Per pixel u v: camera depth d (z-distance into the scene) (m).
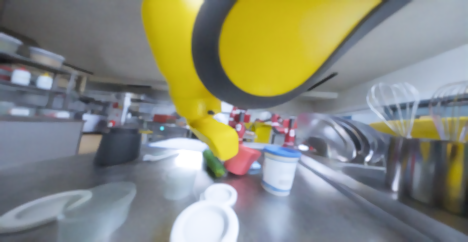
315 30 0.050
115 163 0.289
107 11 1.659
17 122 0.818
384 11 0.055
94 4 1.572
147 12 0.100
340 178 0.300
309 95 3.884
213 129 0.188
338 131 0.367
